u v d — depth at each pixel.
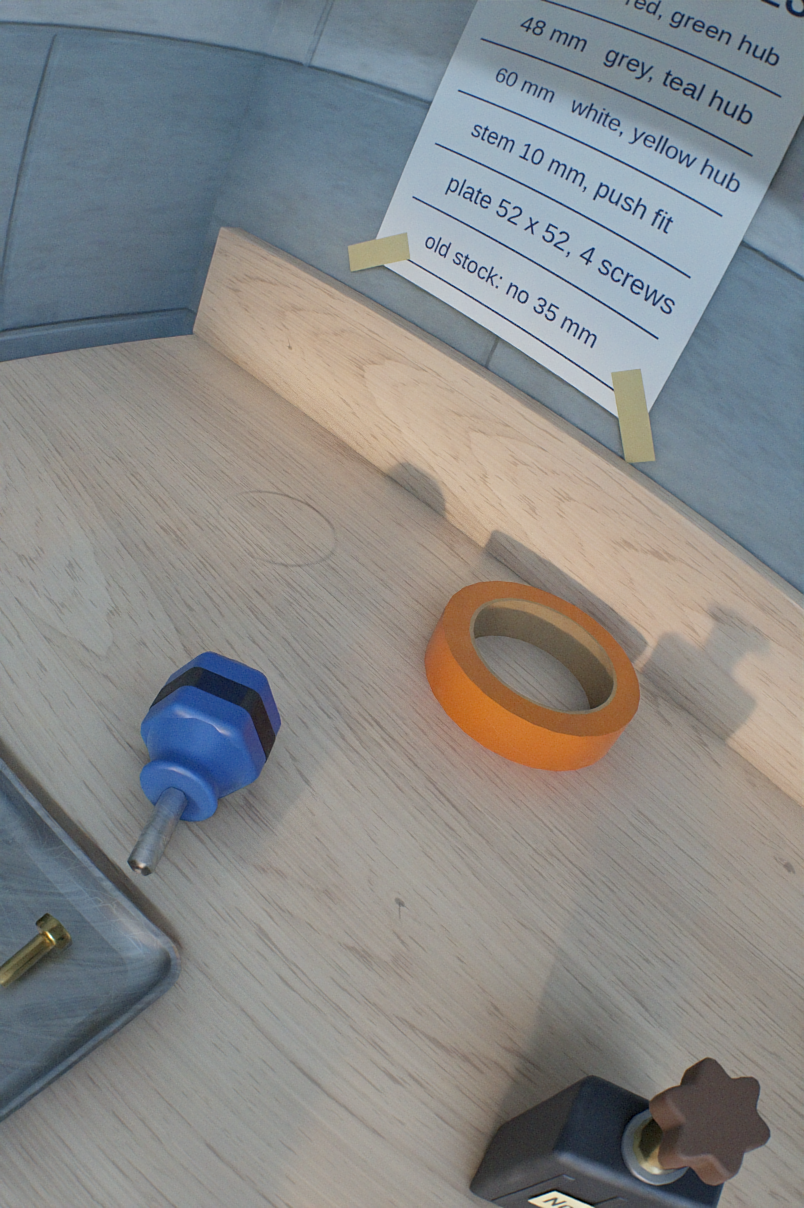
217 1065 0.203
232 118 0.516
